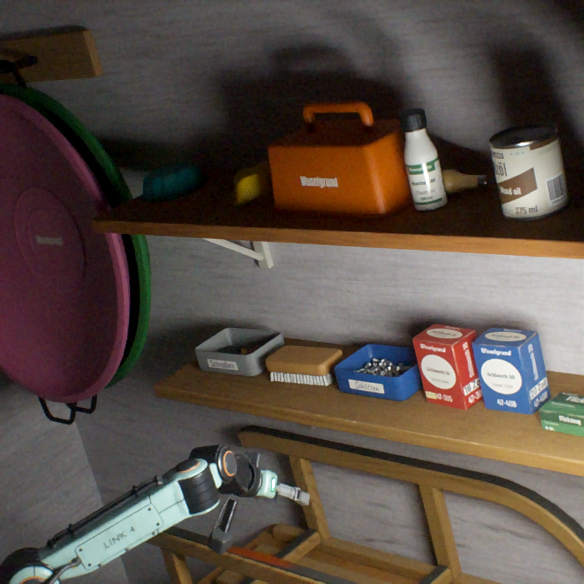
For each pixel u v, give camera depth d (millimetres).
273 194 1850
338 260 2070
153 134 2249
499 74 1720
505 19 1679
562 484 1946
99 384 2309
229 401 2053
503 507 2051
